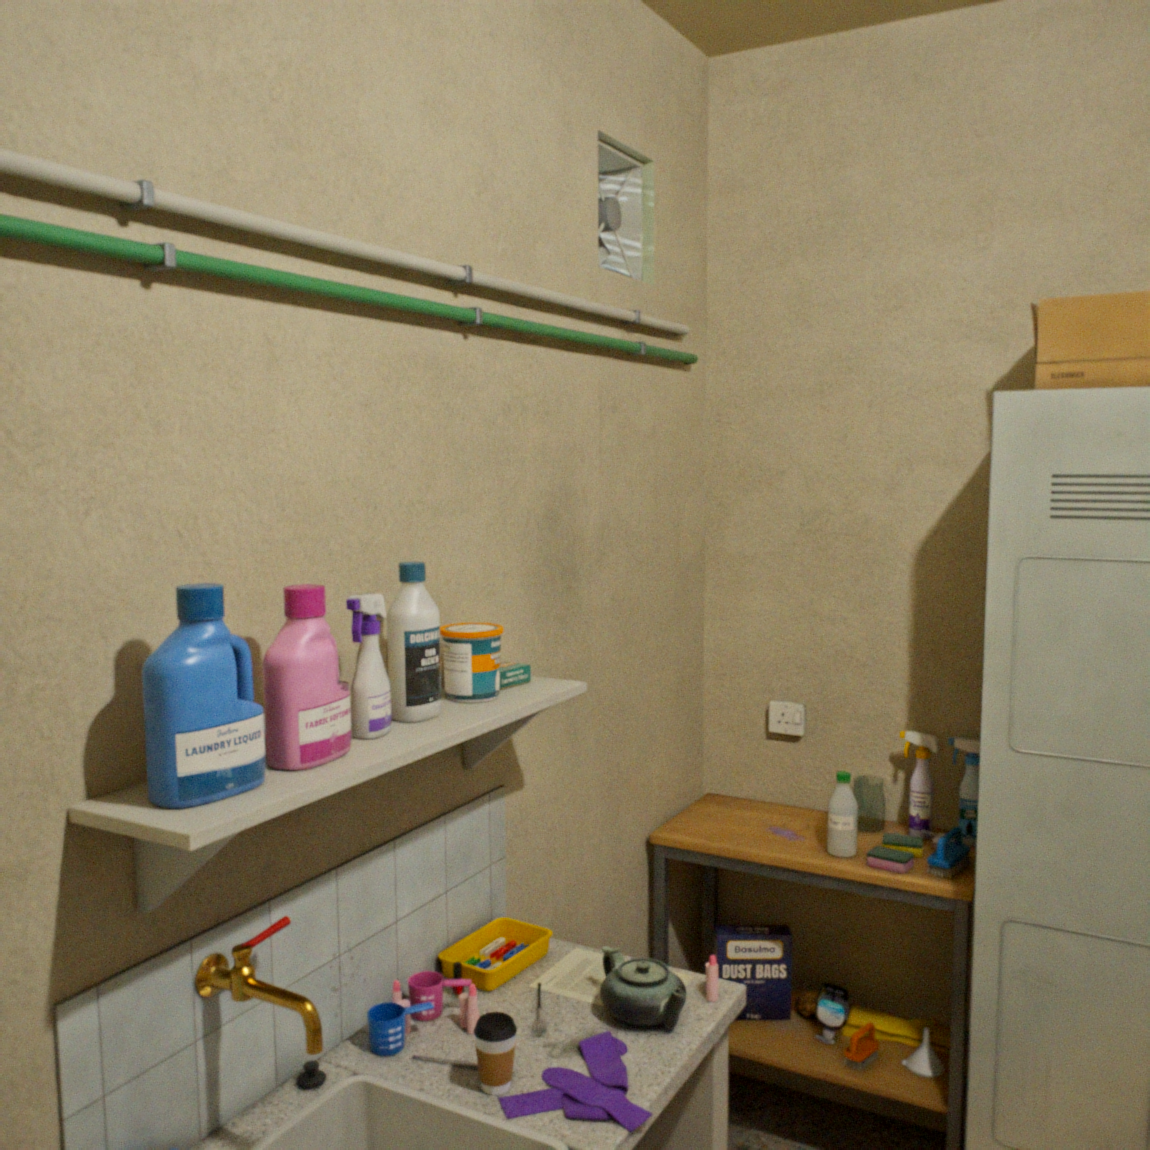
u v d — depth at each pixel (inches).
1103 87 98.98
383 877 74.02
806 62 111.58
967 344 106.82
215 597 52.87
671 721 116.62
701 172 116.33
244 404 61.36
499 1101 64.44
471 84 78.90
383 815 74.19
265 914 64.37
